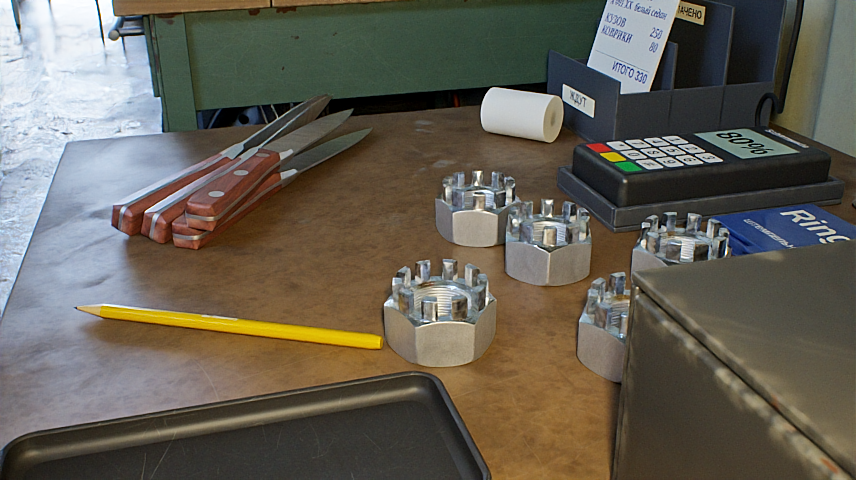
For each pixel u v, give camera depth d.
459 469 0.311
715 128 0.668
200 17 0.752
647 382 0.258
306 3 0.765
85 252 0.503
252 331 0.407
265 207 0.567
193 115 0.780
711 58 0.665
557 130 0.697
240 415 0.338
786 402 0.197
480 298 0.380
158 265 0.486
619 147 0.566
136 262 0.490
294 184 0.608
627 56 0.682
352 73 0.809
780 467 0.199
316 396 0.345
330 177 0.620
